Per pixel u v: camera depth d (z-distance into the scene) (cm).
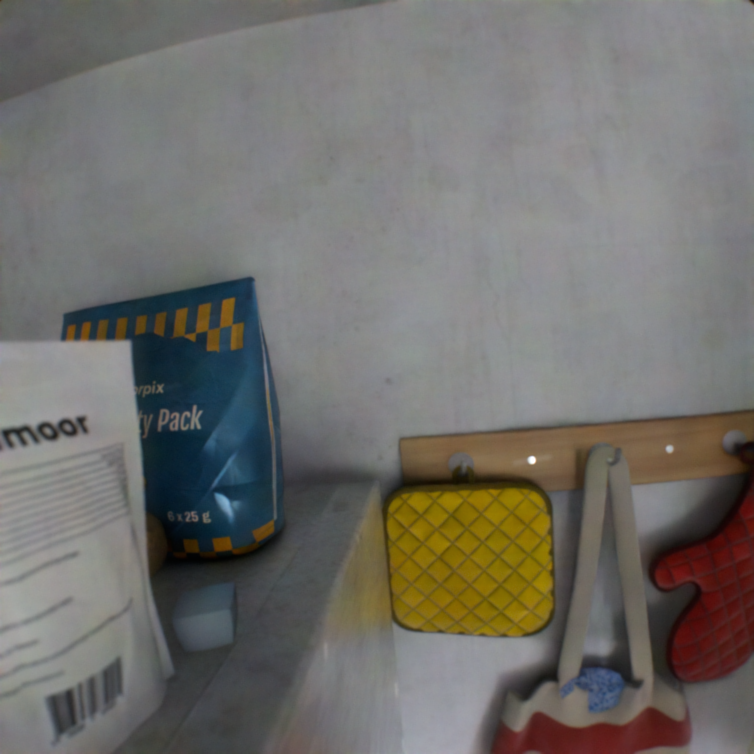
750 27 46.8
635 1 48.6
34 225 59.4
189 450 31.2
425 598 52.5
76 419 16.4
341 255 55.1
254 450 32.3
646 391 52.4
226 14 50.9
